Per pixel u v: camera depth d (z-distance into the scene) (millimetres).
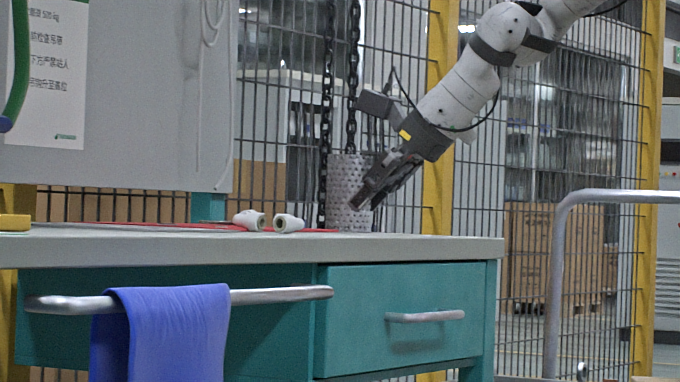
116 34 2481
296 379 2093
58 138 2369
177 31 2618
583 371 3310
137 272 2200
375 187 2497
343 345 2131
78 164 2411
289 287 1896
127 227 2017
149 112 2559
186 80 2643
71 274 2246
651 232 4887
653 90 4895
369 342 2192
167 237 1777
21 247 1569
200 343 1692
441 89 2501
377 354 2213
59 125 2370
